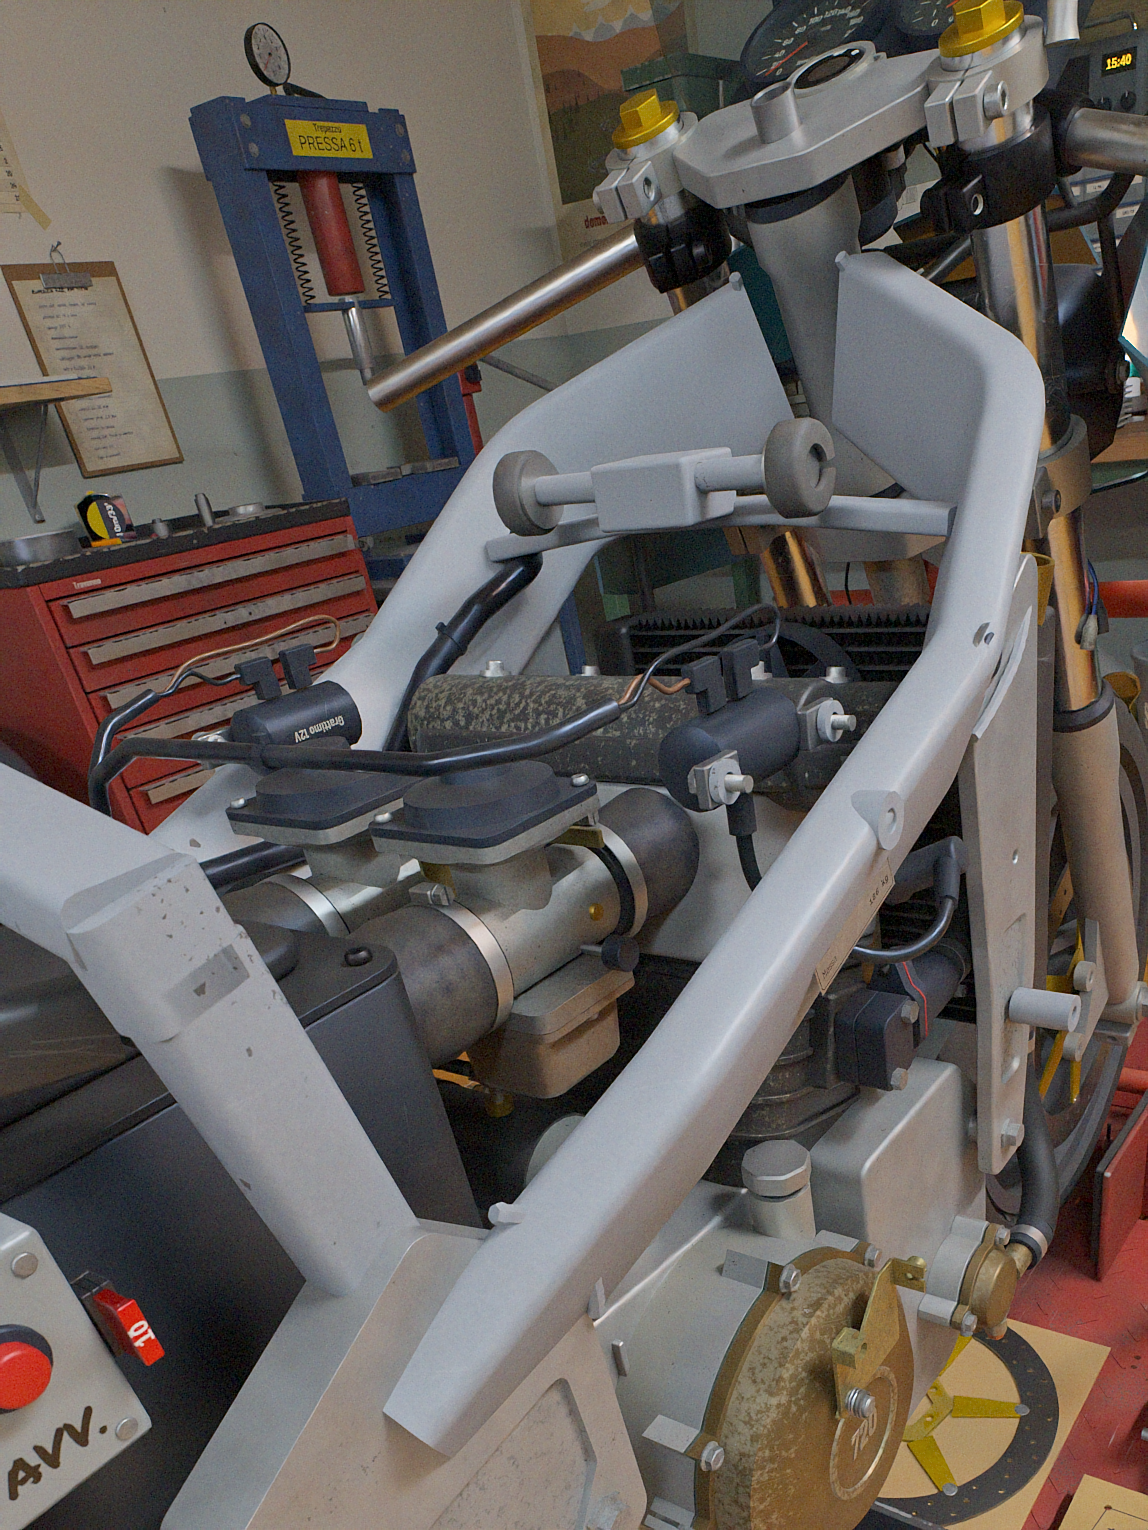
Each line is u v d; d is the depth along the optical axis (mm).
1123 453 2056
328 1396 331
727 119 650
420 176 2729
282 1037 303
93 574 1914
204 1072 287
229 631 2122
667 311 3024
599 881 524
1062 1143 1332
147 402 2340
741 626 742
